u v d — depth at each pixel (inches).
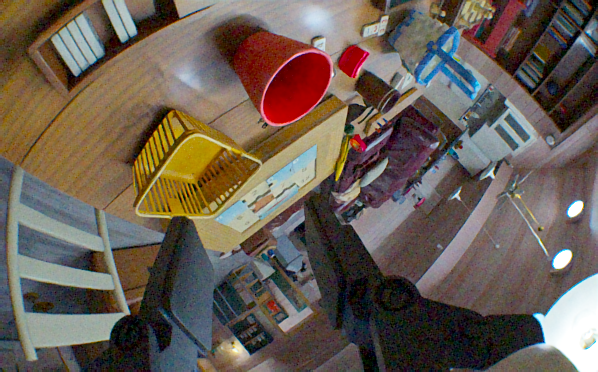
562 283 69.35
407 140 85.34
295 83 12.08
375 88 19.53
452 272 153.28
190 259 2.50
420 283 153.86
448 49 18.59
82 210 36.24
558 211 109.07
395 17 15.52
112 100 7.20
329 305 2.48
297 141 17.97
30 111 4.05
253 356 178.75
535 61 49.02
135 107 8.40
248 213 23.35
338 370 129.69
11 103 3.03
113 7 3.97
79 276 12.94
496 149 191.80
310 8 10.54
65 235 13.35
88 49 4.30
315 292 205.55
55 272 10.09
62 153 6.46
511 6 22.31
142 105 8.62
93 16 4.04
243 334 185.13
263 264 199.69
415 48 15.57
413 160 93.40
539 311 72.53
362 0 12.03
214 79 10.61
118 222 48.64
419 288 152.35
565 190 113.76
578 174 108.20
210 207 16.48
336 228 2.48
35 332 4.94
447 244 166.89
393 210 236.25
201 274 2.75
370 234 226.94
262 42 9.07
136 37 5.44
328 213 2.73
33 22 2.22
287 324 295.85
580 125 45.74
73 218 34.95
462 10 16.23
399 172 107.71
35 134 4.74
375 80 19.64
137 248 59.64
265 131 17.39
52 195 27.16
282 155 18.10
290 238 226.87
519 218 140.69
